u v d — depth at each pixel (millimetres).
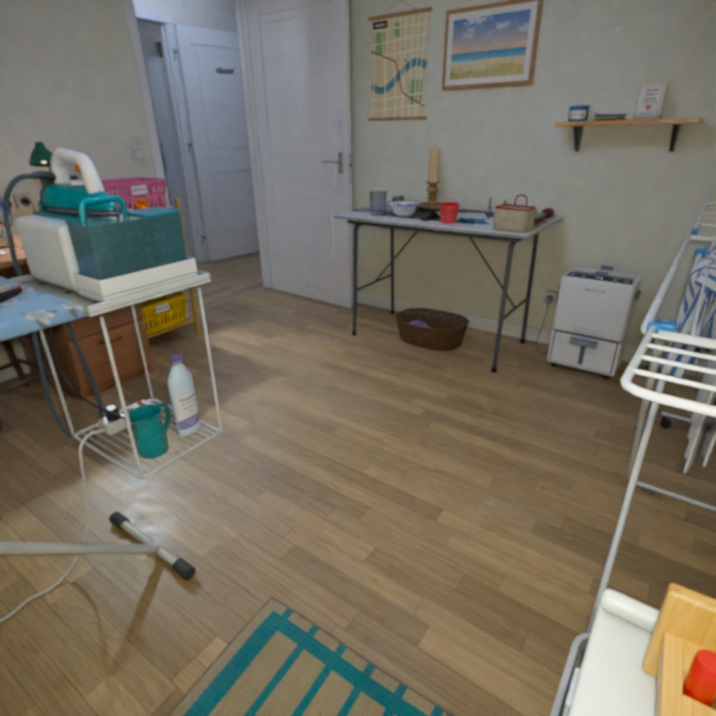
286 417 2269
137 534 1584
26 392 2523
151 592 1421
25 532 1643
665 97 2229
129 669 1222
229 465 1950
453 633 1294
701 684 365
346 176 3238
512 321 3090
